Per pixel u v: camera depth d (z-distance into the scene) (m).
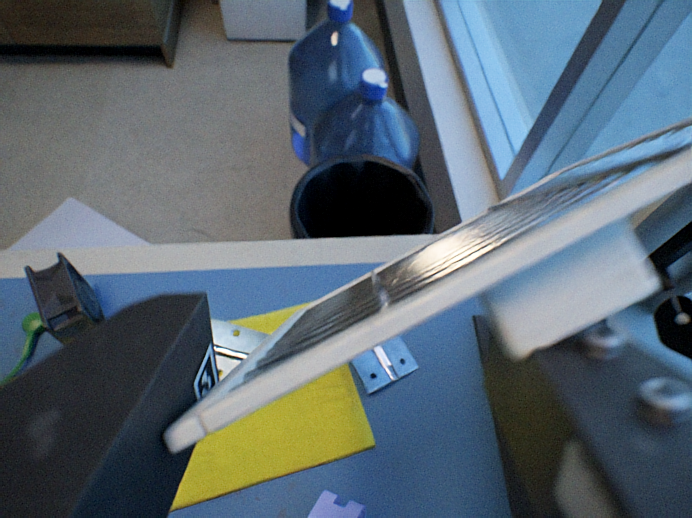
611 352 0.077
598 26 0.682
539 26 1.969
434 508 0.314
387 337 0.072
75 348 0.081
